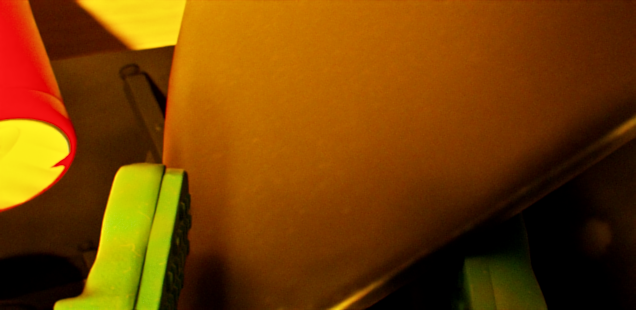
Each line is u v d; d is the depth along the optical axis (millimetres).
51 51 572
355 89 183
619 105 149
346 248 157
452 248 150
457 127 162
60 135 436
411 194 158
